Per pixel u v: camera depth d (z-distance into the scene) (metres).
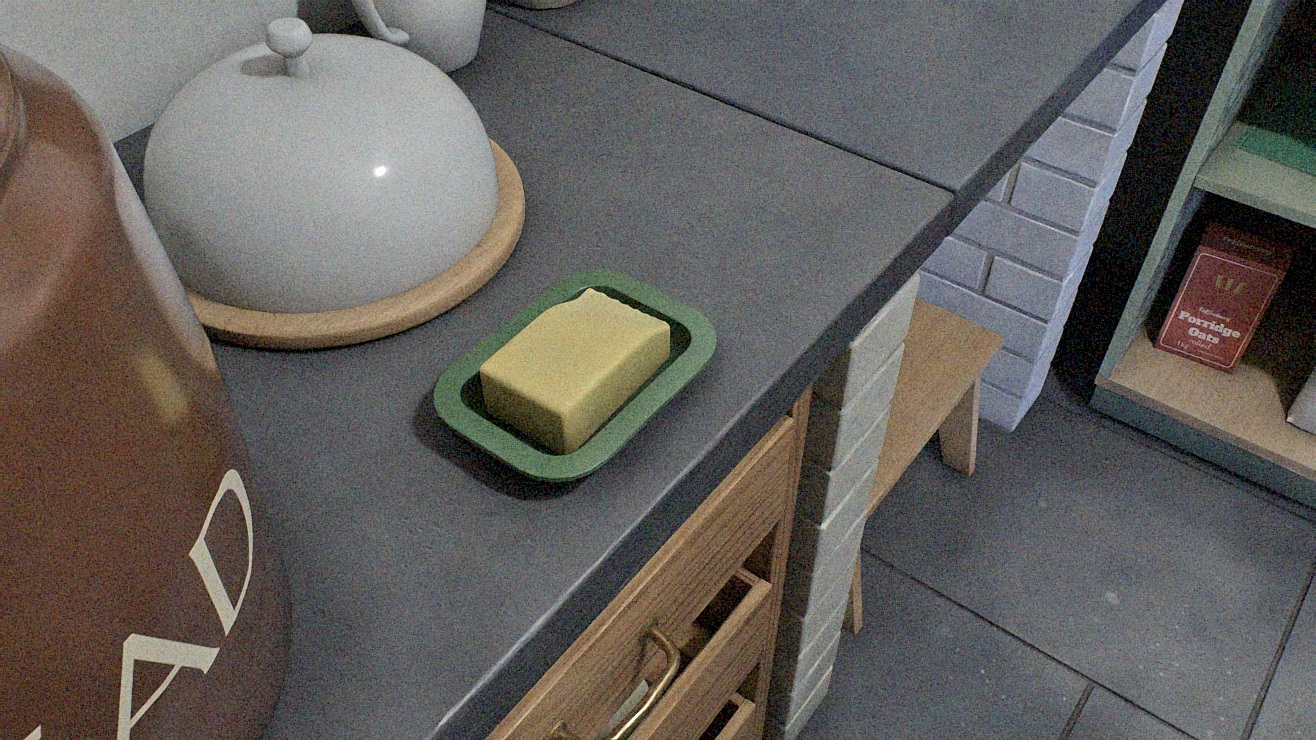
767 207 0.747
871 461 1.030
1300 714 1.368
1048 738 1.344
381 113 0.636
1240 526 1.572
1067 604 1.479
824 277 0.695
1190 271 1.573
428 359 0.641
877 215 0.741
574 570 0.537
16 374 0.294
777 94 0.850
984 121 0.823
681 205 0.748
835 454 0.923
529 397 0.565
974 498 1.607
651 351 0.609
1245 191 1.354
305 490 0.572
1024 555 1.535
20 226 0.312
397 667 0.499
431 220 0.646
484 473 0.580
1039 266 1.484
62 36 0.737
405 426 0.604
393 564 0.539
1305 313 1.739
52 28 0.730
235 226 0.613
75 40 0.745
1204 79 1.711
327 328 0.636
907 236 0.725
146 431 0.352
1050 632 1.448
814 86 0.859
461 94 0.698
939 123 0.821
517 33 0.918
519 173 0.775
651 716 0.906
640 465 0.584
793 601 1.099
